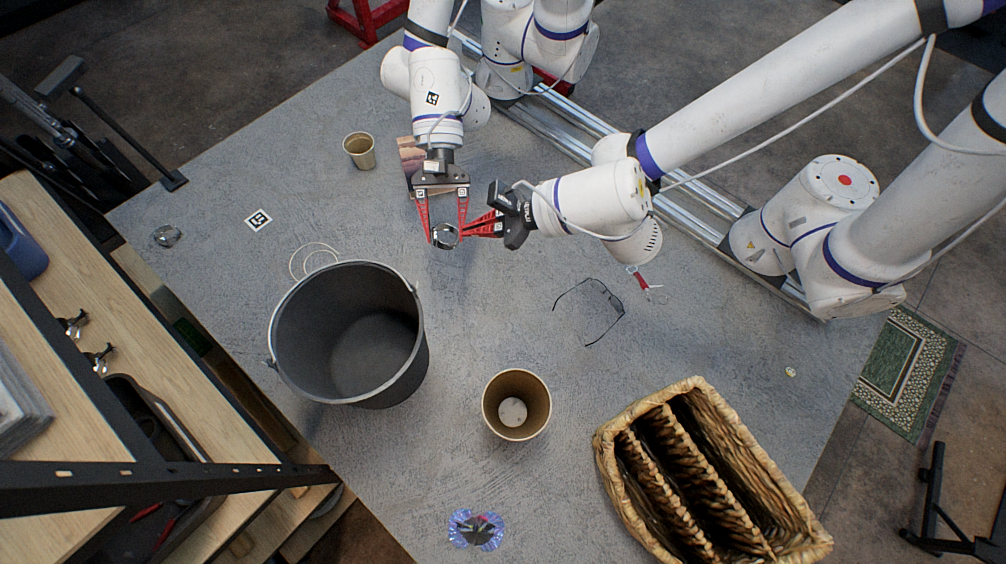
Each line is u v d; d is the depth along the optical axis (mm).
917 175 593
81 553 498
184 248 1129
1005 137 474
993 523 1715
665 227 707
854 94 2775
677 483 904
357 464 920
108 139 2381
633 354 1049
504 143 1327
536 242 1177
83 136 2124
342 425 953
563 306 1097
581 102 2653
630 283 1133
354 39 2829
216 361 1366
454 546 862
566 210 634
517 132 1349
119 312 1011
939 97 2793
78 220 1156
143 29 2796
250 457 887
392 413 968
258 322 1049
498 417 964
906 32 489
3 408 477
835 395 1023
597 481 923
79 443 524
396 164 1276
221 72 2652
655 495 842
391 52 879
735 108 606
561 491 912
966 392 1945
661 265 1160
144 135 2415
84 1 2894
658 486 804
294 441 1244
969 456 1824
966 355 2022
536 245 1173
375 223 1184
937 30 476
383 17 2734
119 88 2563
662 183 1282
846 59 523
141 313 1012
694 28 3009
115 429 534
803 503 680
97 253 1075
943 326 2083
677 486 904
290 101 1371
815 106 2714
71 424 533
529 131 1352
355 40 2825
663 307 1106
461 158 1295
